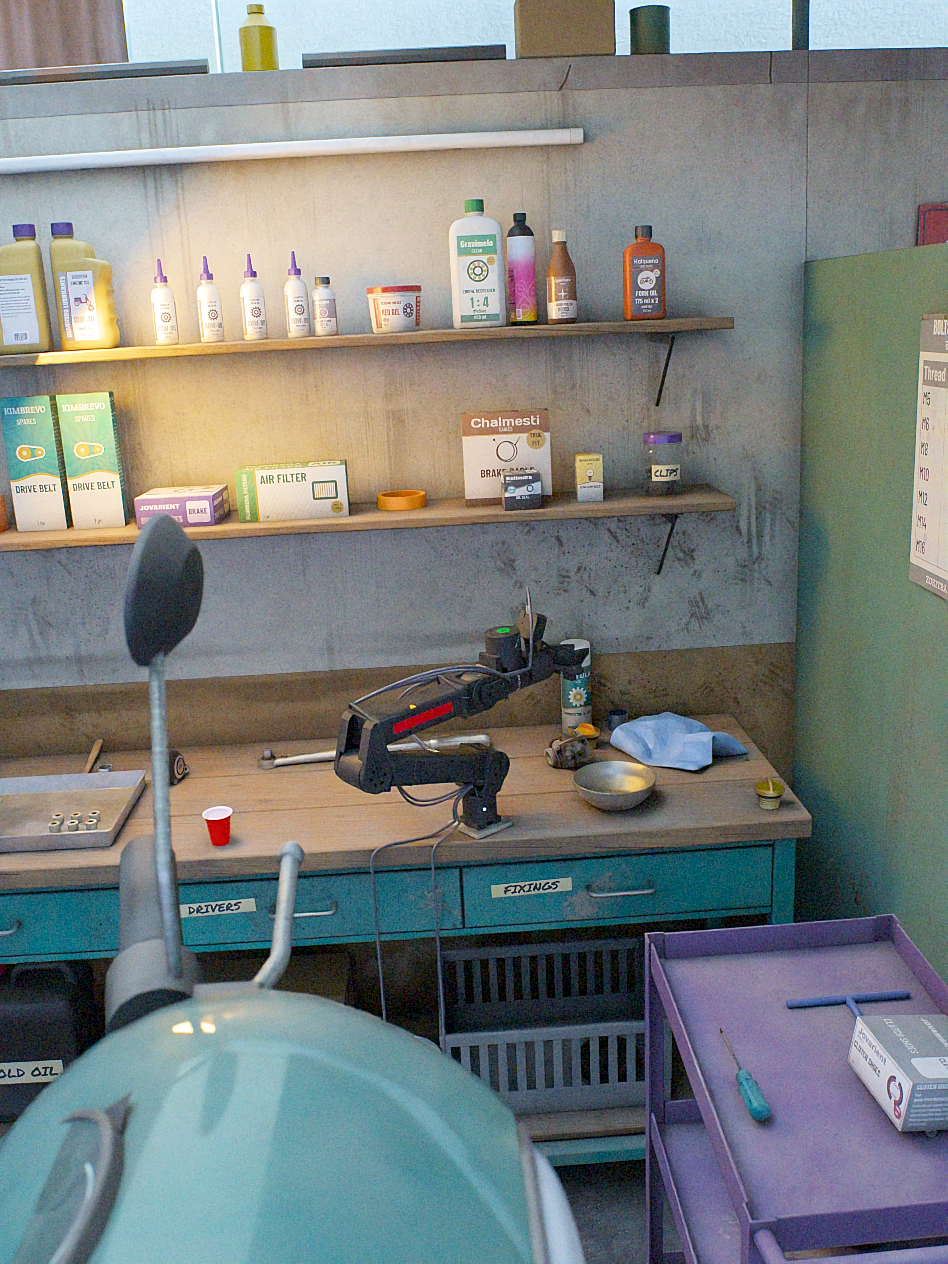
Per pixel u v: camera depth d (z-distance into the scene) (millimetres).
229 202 2184
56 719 2442
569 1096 2240
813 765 2404
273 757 2324
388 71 2136
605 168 2202
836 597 2206
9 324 2096
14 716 2436
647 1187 1878
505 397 2309
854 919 1772
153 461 2308
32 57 2895
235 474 2152
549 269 2139
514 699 2481
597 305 2270
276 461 2320
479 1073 2375
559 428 2331
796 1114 1413
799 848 2534
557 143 2166
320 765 2320
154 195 2174
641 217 2229
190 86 2126
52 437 2166
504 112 2166
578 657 2063
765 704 2513
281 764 2321
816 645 2341
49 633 2391
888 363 1884
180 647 2413
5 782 2236
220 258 2211
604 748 2334
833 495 2187
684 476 2370
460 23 2364
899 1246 1581
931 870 1832
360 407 2300
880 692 2009
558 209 2218
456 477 2347
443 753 1914
